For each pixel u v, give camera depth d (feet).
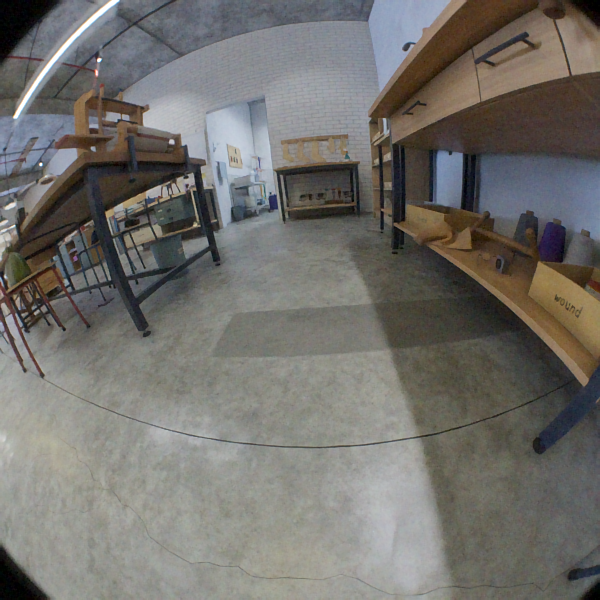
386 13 2.912
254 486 0.929
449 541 0.510
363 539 0.637
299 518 0.767
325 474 0.987
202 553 0.532
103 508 0.548
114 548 0.348
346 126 7.971
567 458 0.538
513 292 1.233
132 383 1.609
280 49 5.622
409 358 1.702
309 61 6.075
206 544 0.585
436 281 2.889
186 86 6.277
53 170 6.759
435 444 1.027
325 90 6.979
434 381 1.449
